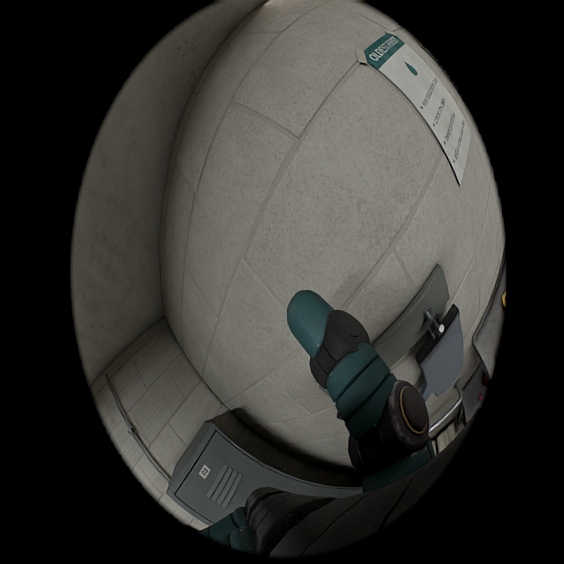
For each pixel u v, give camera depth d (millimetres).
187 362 707
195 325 484
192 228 332
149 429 216
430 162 106
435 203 123
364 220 189
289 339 306
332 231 213
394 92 91
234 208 264
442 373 119
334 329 67
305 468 640
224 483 186
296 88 154
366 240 196
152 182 287
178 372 615
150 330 585
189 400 562
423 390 152
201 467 185
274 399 419
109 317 198
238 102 191
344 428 356
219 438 316
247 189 243
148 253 420
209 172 262
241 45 121
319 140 177
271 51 126
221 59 145
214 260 326
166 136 237
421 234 152
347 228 203
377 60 69
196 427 480
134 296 391
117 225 184
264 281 284
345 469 602
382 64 69
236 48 126
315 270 240
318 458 573
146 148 184
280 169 214
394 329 194
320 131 172
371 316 225
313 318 79
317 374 72
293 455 684
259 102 181
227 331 388
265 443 682
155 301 594
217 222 290
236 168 238
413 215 153
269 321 311
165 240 428
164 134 224
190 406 542
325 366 68
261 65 146
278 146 202
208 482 154
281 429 514
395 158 139
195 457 199
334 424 363
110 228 149
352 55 88
